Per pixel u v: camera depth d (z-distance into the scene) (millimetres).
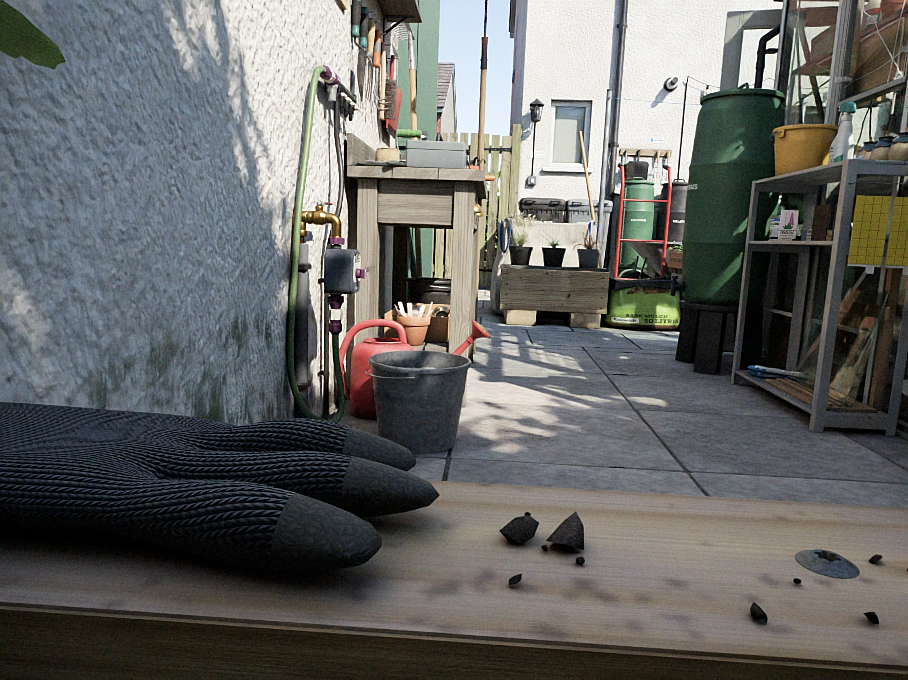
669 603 165
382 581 171
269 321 1436
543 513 218
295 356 1620
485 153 7236
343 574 173
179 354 1024
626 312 4324
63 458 192
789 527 214
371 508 194
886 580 181
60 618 154
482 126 2829
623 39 6932
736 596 170
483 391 2429
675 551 194
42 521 176
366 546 163
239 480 197
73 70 738
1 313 646
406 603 161
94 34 773
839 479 1629
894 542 206
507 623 154
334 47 1885
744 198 2792
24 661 156
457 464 1626
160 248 950
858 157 1972
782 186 2597
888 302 2045
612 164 7136
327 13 1793
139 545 185
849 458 1795
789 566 187
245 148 1253
